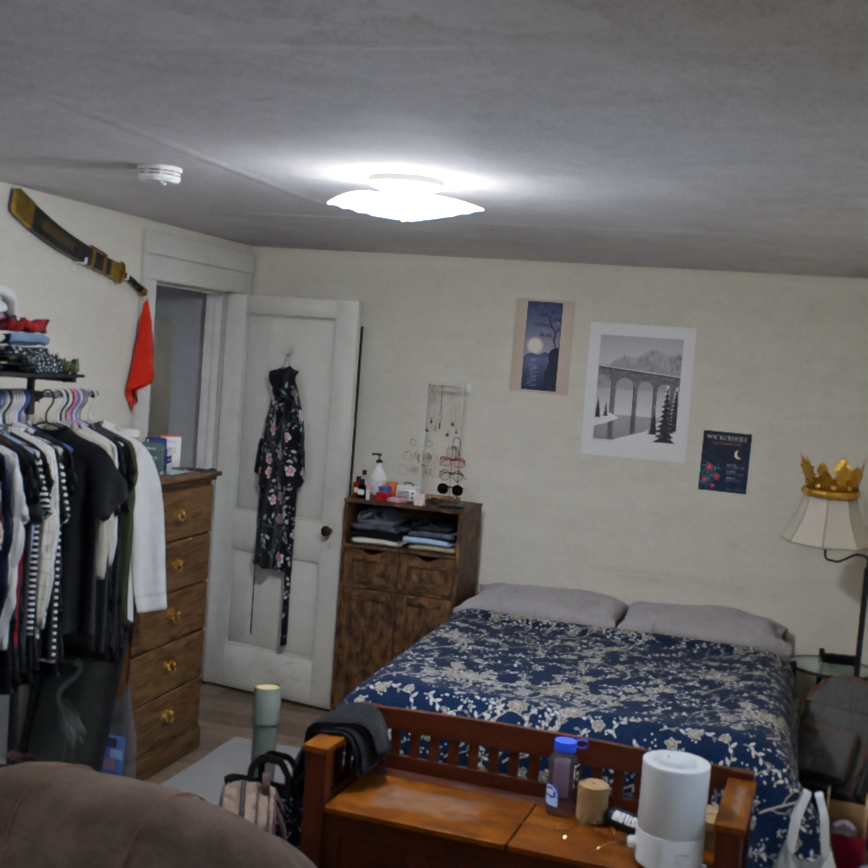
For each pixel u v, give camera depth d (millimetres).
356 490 5744
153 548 4464
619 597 5841
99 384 5006
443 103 2383
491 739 3708
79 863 2135
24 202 4341
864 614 5028
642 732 3845
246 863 2092
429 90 2275
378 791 3613
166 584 4802
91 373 4941
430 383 6058
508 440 5960
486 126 2584
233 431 6065
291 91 2379
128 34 2023
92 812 2187
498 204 3857
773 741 3832
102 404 5042
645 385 5759
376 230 4981
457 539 5535
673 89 2119
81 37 2069
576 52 1919
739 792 3346
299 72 2208
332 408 5806
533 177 3242
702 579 5727
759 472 5632
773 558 5632
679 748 3789
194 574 5029
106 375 5051
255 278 6298
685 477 5728
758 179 2998
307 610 5913
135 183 4029
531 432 5926
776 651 5147
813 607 5591
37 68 2345
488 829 3385
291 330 5909
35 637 3881
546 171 3125
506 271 5925
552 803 3522
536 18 1747
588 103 2283
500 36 1859
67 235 4619
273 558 5919
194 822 2158
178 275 5526
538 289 5884
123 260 5096
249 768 3874
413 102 2395
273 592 5998
